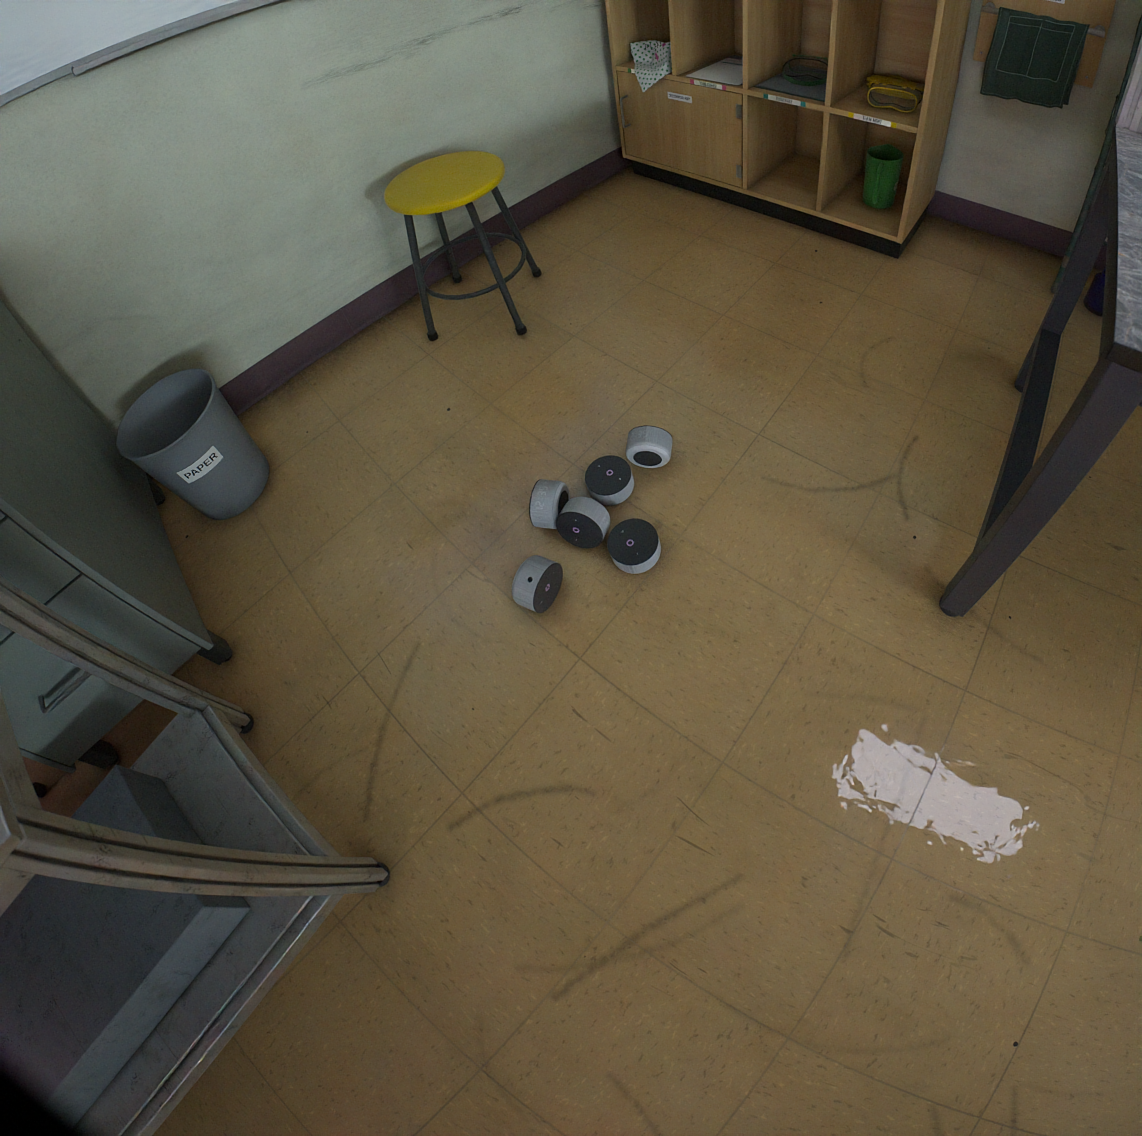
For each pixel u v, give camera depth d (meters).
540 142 1.906
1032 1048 0.303
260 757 0.589
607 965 0.441
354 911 0.436
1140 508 1.026
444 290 1.658
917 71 1.759
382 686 0.742
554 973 0.422
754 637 0.870
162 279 0.963
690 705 0.772
